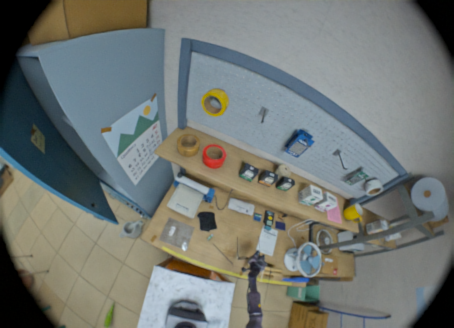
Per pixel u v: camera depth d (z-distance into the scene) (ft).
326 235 3.454
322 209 1.893
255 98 1.489
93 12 0.376
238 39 1.118
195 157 1.851
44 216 2.490
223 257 2.456
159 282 1.811
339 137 1.468
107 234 3.601
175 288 1.838
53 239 2.314
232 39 1.131
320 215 1.878
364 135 1.247
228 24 1.013
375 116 1.154
